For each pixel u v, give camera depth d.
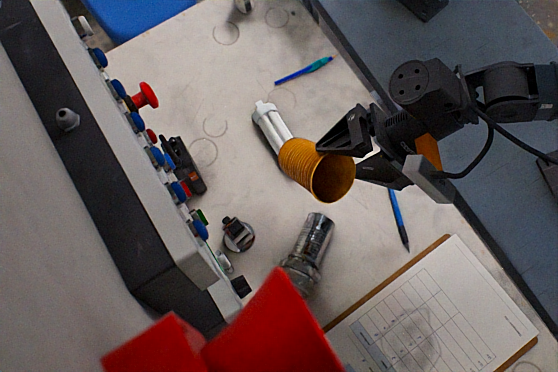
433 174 0.843
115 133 0.621
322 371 0.374
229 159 1.265
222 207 1.228
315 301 1.155
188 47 1.365
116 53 1.366
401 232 1.187
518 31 1.385
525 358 1.105
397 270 1.170
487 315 1.131
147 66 1.351
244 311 0.400
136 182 0.601
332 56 1.330
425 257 1.173
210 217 1.221
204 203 1.232
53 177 0.533
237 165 1.259
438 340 1.118
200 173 1.256
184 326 0.393
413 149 0.916
